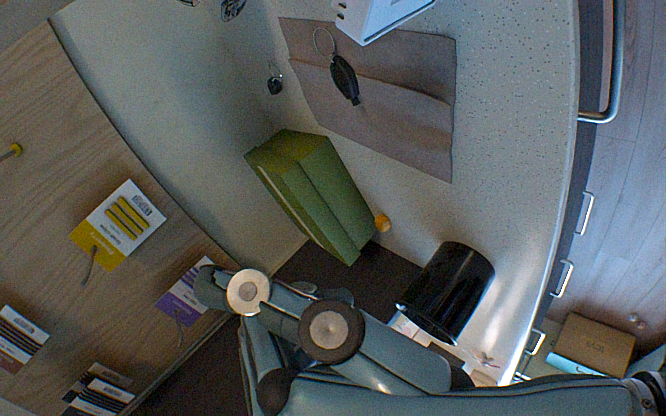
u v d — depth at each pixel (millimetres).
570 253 1354
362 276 491
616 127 813
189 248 423
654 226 873
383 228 408
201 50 396
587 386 58
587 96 311
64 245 269
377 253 522
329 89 285
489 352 580
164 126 379
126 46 312
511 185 206
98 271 310
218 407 340
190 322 402
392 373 70
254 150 438
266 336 95
